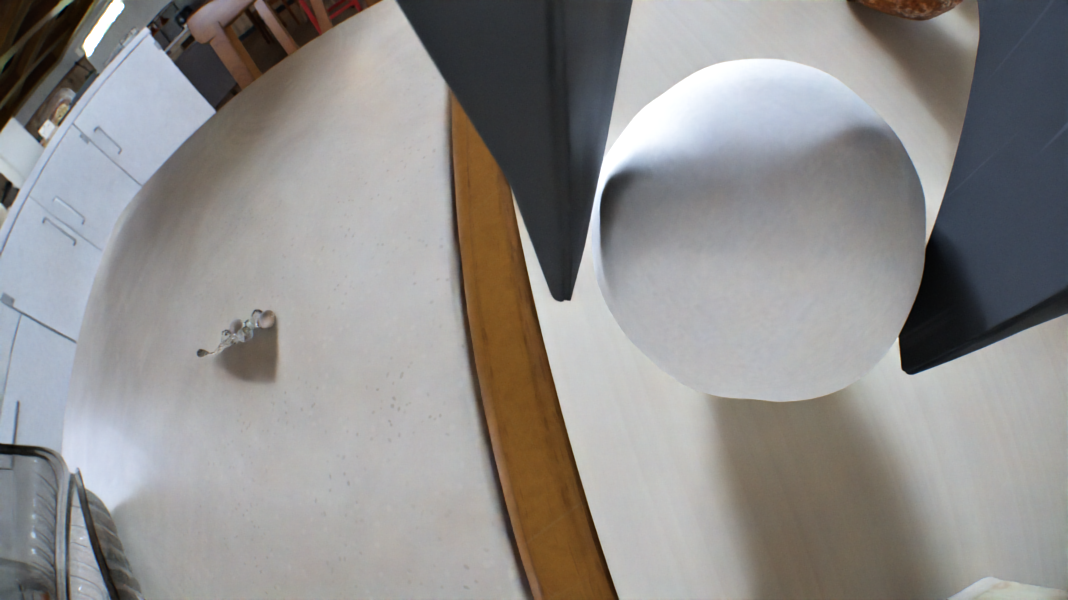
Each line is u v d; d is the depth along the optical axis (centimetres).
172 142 98.5
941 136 13.1
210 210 20.7
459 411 12.2
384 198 16.9
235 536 10.5
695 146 5.3
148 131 83.1
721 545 8.6
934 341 6.0
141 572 8.9
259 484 11.6
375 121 20.0
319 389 13.1
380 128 19.5
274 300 15.5
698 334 5.7
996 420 8.4
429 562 10.2
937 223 6.4
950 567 7.0
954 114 13.7
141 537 10.1
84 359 18.3
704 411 10.2
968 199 5.6
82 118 45.8
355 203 17.1
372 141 19.1
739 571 8.3
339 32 29.7
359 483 11.4
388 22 27.4
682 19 18.1
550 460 10.1
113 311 19.7
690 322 5.8
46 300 34.9
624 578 8.5
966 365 9.4
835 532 8.3
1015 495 7.3
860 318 5.1
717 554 8.5
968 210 5.6
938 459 8.5
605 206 6.4
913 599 6.9
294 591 9.6
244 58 45.7
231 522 10.8
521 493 9.8
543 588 8.6
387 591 9.7
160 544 10.0
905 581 7.2
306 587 9.7
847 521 8.3
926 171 12.5
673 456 9.8
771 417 9.8
